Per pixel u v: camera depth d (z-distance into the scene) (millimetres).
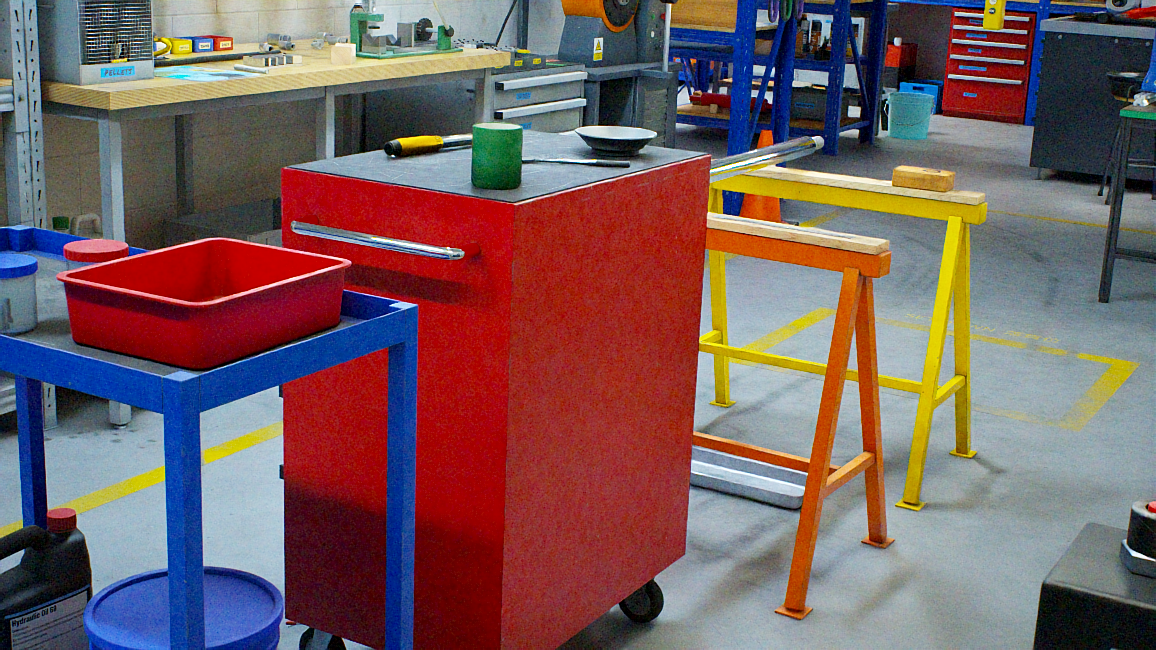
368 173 2505
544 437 2518
